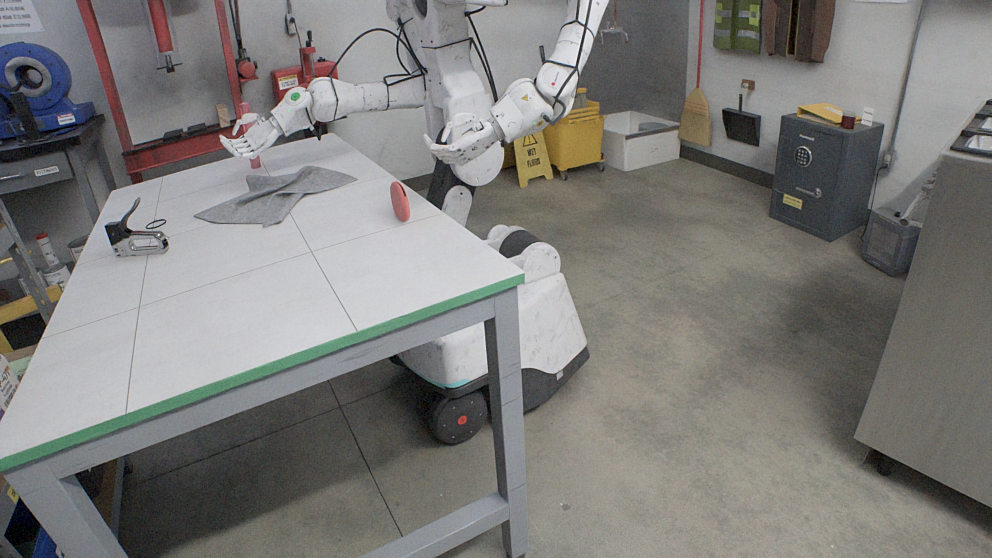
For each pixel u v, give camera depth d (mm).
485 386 1650
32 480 617
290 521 1404
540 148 3656
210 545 1326
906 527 1225
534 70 3796
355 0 2979
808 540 1238
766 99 3237
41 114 2098
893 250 2300
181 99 2683
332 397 1865
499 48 3589
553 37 3768
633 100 4326
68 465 636
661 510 1379
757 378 1806
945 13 2195
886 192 2698
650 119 4182
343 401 1844
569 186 3588
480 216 3218
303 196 1360
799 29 2766
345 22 3002
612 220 3060
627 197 3363
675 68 3824
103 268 1072
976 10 2098
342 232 1129
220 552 1308
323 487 1511
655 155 3895
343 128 3253
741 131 3471
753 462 1486
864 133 2490
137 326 844
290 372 774
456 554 1308
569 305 1754
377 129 3372
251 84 2859
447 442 1606
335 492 1494
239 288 940
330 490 1501
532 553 1299
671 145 3944
